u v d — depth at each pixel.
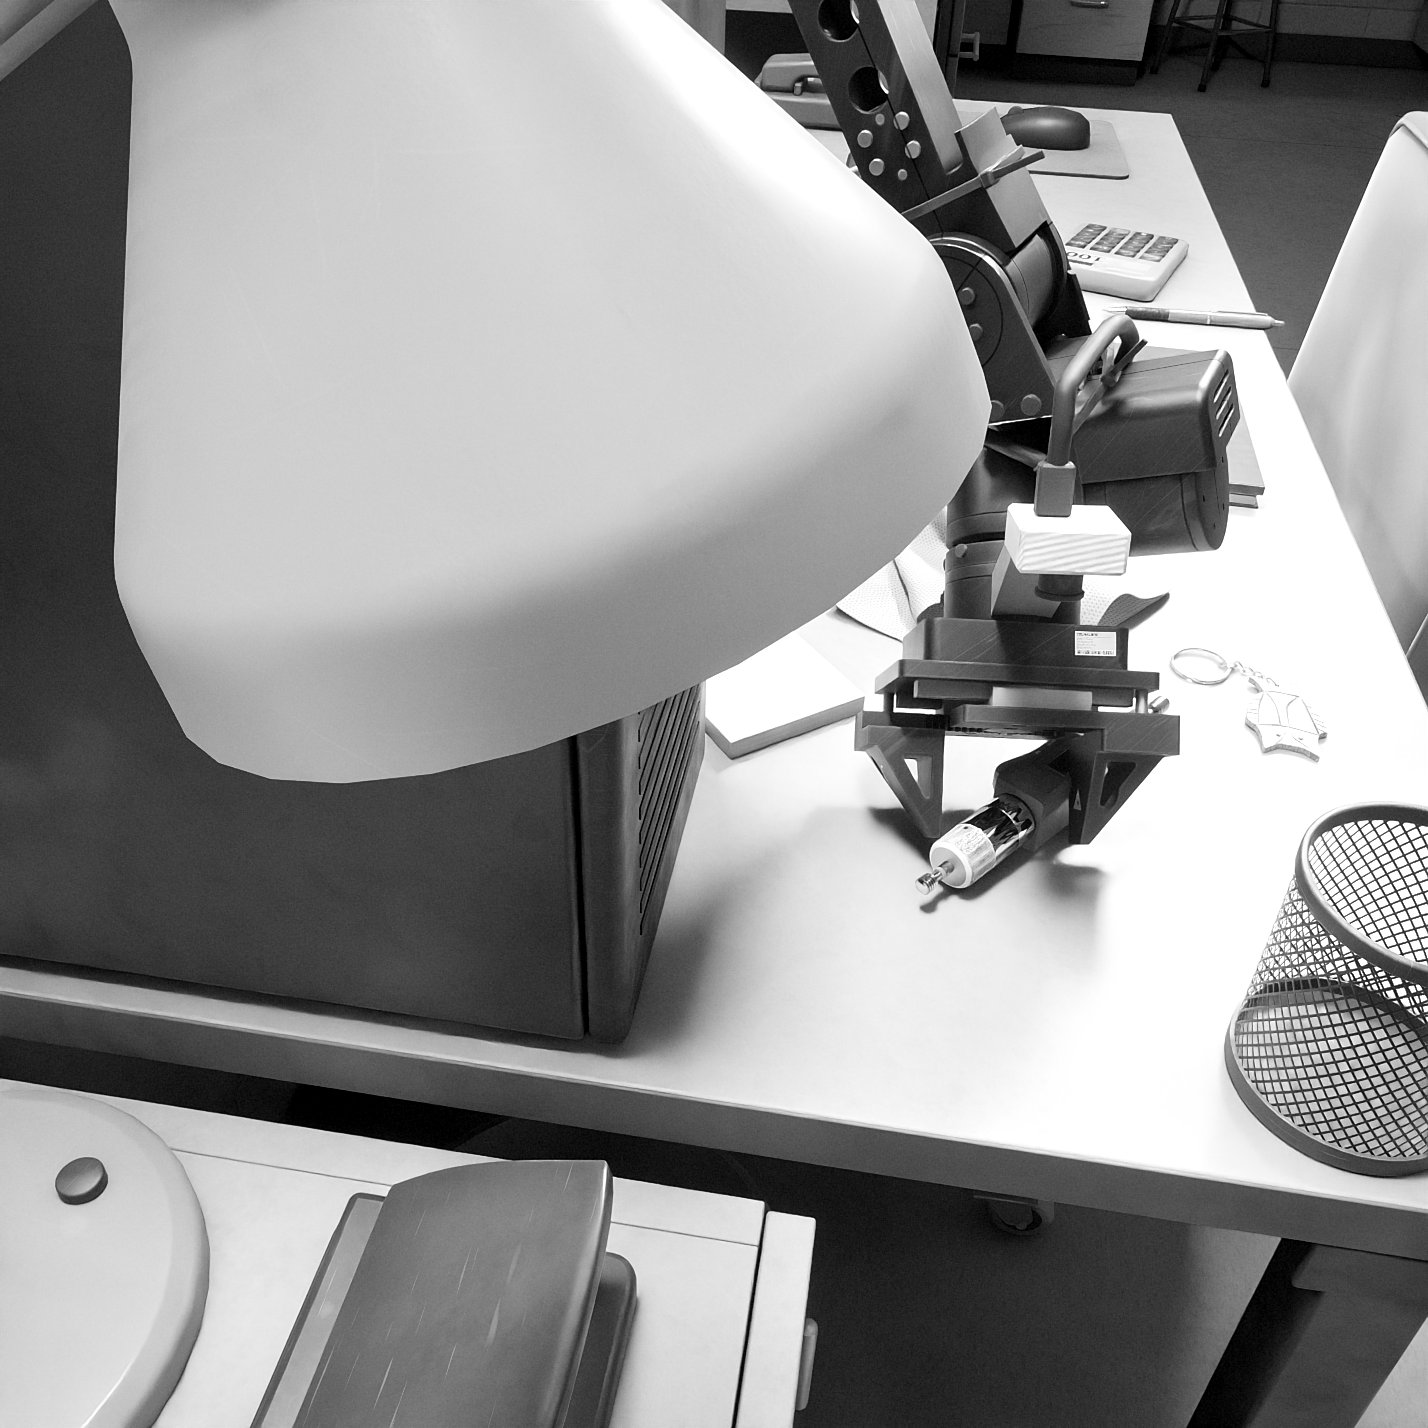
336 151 0.151
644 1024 0.498
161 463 0.169
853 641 0.703
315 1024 0.494
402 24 0.151
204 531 0.164
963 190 0.501
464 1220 0.409
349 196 0.151
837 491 0.161
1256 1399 0.535
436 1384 0.366
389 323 0.151
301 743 0.168
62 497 0.375
